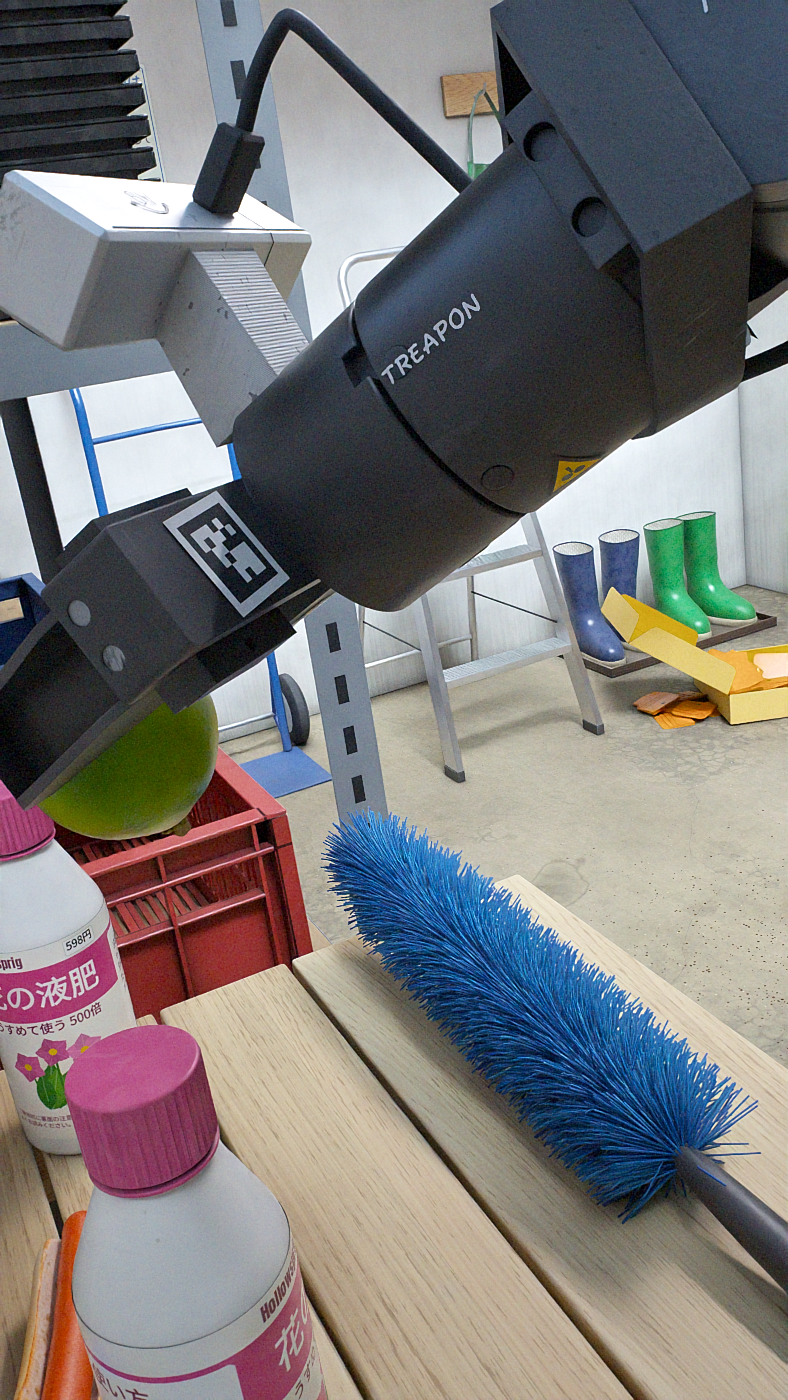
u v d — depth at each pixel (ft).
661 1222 1.838
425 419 0.741
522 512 0.806
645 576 13.020
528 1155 2.011
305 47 10.078
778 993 6.589
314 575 0.816
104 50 2.385
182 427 10.440
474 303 0.709
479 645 12.325
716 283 0.643
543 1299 1.736
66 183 0.766
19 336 2.249
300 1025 2.449
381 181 10.651
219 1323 1.230
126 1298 1.227
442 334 0.722
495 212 0.703
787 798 8.698
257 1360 1.266
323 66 10.182
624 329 0.690
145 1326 1.220
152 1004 2.949
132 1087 1.209
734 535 13.412
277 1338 1.286
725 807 8.704
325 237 10.561
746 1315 1.663
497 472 0.758
